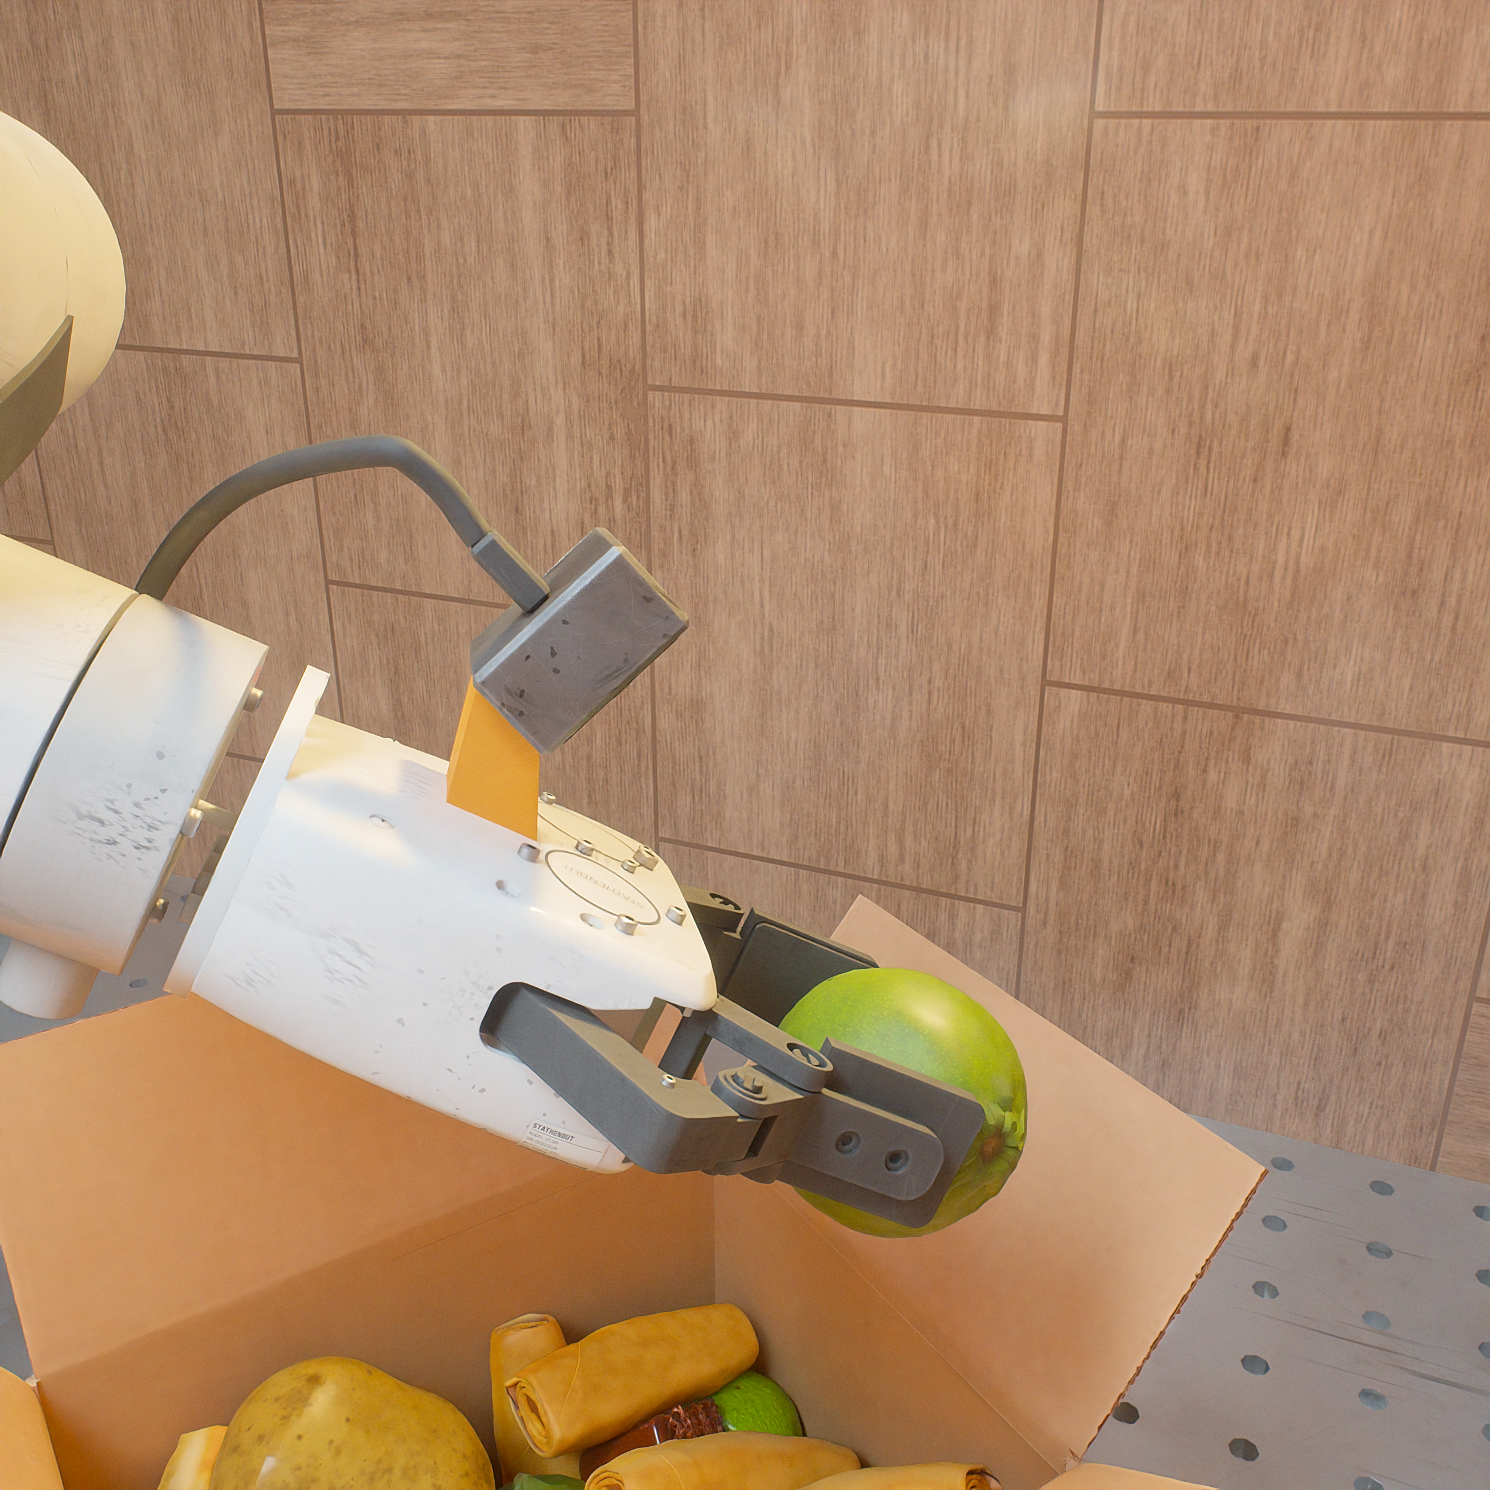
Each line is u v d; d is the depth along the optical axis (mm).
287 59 833
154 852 282
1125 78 672
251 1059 510
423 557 922
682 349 804
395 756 332
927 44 700
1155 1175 472
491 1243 559
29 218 269
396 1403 488
